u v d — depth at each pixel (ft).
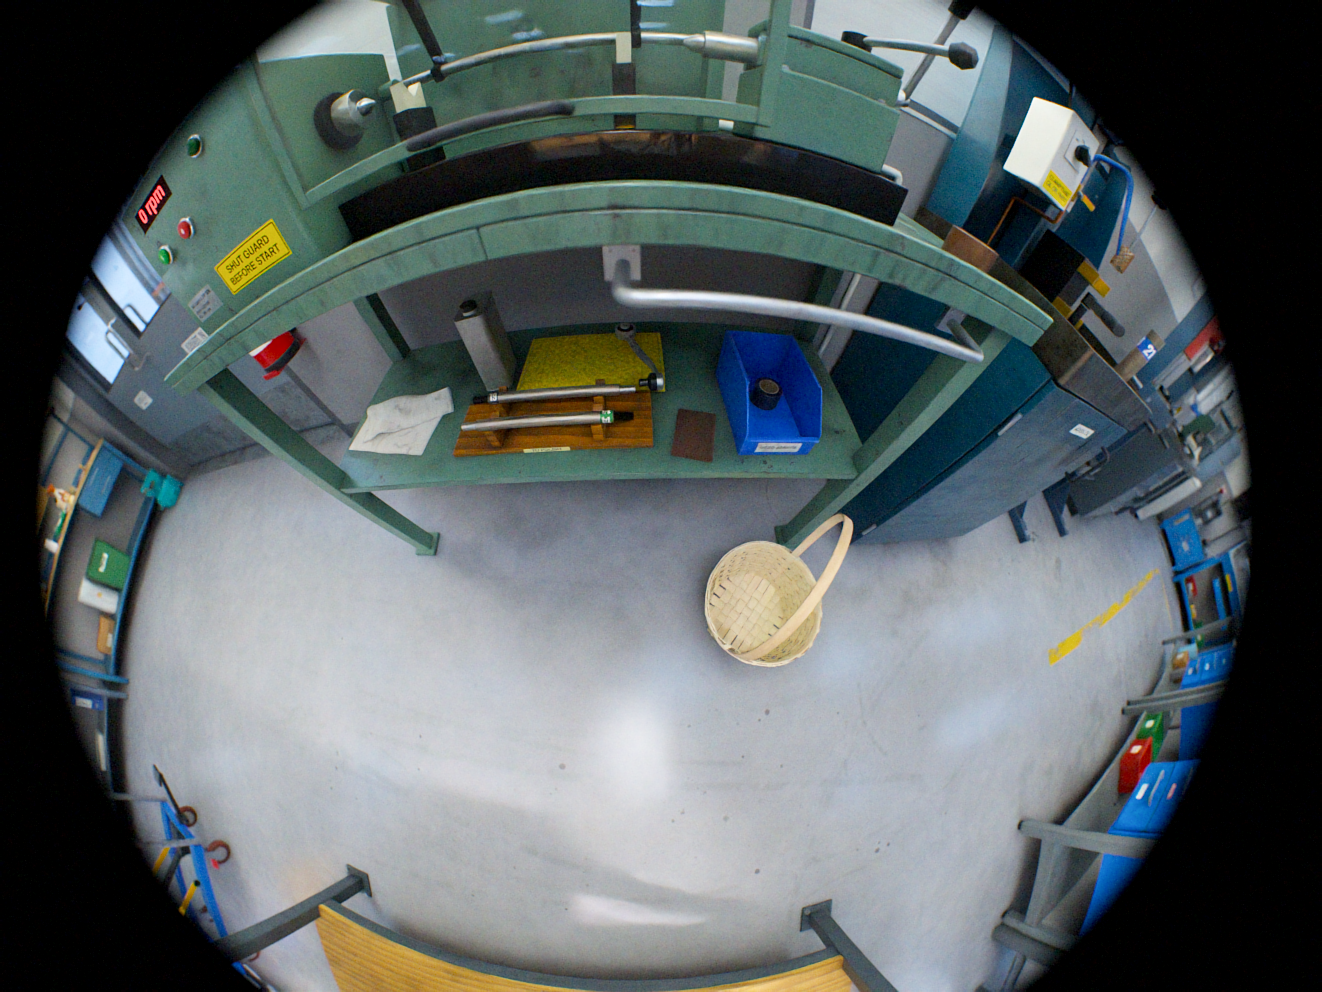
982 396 1.313
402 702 2.346
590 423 1.923
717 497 3.316
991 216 1.045
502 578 2.923
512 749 2.258
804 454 1.892
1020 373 1.004
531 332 2.437
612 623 2.769
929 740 2.146
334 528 3.106
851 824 1.877
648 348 2.288
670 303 0.655
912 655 2.555
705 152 0.666
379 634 2.611
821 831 1.884
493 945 1.278
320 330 2.099
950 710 2.251
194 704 1.686
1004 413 1.171
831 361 3.022
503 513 3.218
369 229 0.719
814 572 2.968
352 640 2.553
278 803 1.521
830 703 2.422
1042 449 1.272
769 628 2.689
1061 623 2.471
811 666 2.580
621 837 1.948
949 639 2.590
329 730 2.095
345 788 1.846
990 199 0.932
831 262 0.643
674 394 2.090
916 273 0.605
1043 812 1.305
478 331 1.658
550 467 1.831
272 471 3.534
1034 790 1.523
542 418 1.743
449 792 2.021
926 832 1.684
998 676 2.324
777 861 1.787
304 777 1.782
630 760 2.261
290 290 0.509
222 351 0.547
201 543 2.879
